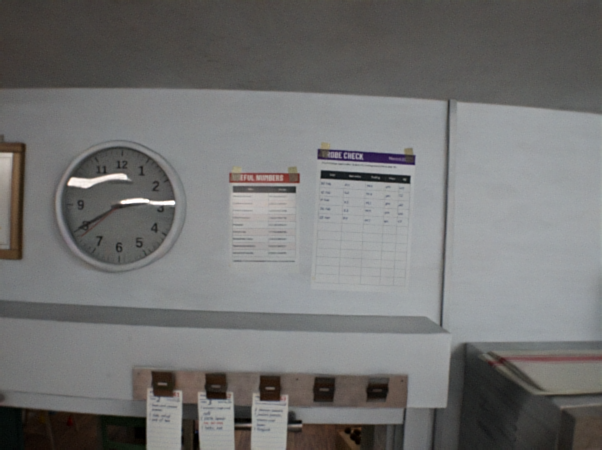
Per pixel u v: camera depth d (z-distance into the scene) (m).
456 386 1.018
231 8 0.599
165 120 0.984
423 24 0.626
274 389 0.817
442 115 1.004
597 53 0.670
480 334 1.017
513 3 0.543
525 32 0.624
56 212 0.936
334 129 0.996
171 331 0.824
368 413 0.918
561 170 1.015
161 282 0.991
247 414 0.910
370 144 1.000
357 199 1.000
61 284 0.984
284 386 0.827
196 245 0.992
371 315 1.004
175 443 0.822
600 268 1.024
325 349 0.834
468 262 1.013
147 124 0.983
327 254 1.001
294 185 0.995
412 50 0.725
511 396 0.765
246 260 0.995
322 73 0.862
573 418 0.580
